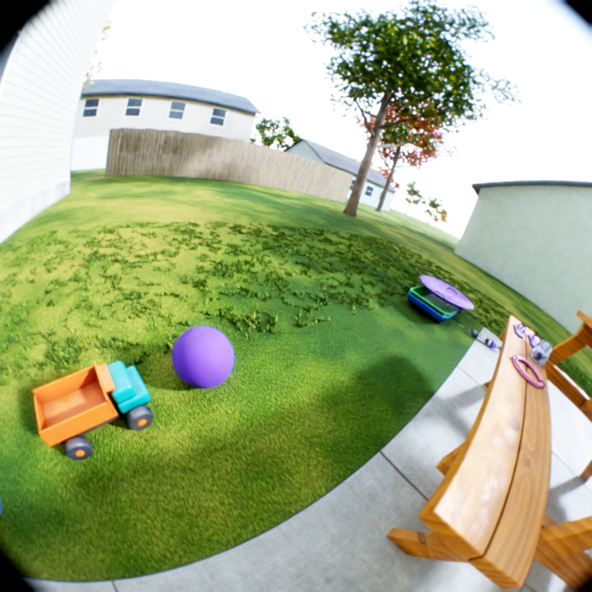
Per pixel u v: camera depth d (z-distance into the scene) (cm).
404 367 112.7
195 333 65.9
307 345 109.0
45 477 22.4
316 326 124.5
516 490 19.5
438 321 168.4
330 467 60.1
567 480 47.3
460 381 112.6
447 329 168.2
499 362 57.0
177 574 21.7
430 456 68.1
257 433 64.7
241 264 164.5
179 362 61.4
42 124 98.0
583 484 40.0
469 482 22.0
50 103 91.3
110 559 16.4
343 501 50.7
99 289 94.1
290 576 29.1
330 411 79.5
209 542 32.4
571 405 110.9
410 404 90.7
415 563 32.6
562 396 121.1
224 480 48.7
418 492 55.4
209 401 69.2
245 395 76.0
